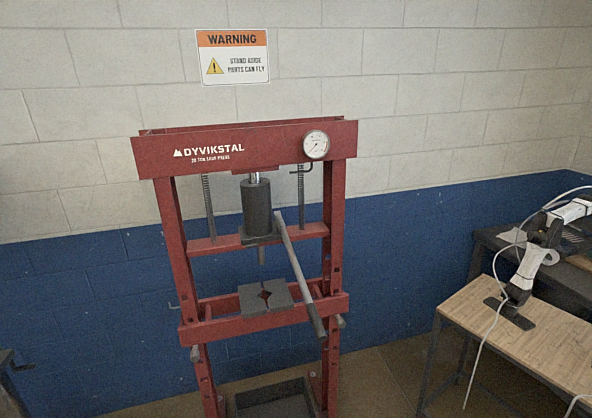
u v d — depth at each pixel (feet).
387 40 4.741
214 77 4.317
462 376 6.497
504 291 4.375
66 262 4.744
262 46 4.326
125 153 4.391
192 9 3.966
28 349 5.114
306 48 4.489
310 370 6.578
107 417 5.946
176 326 5.684
